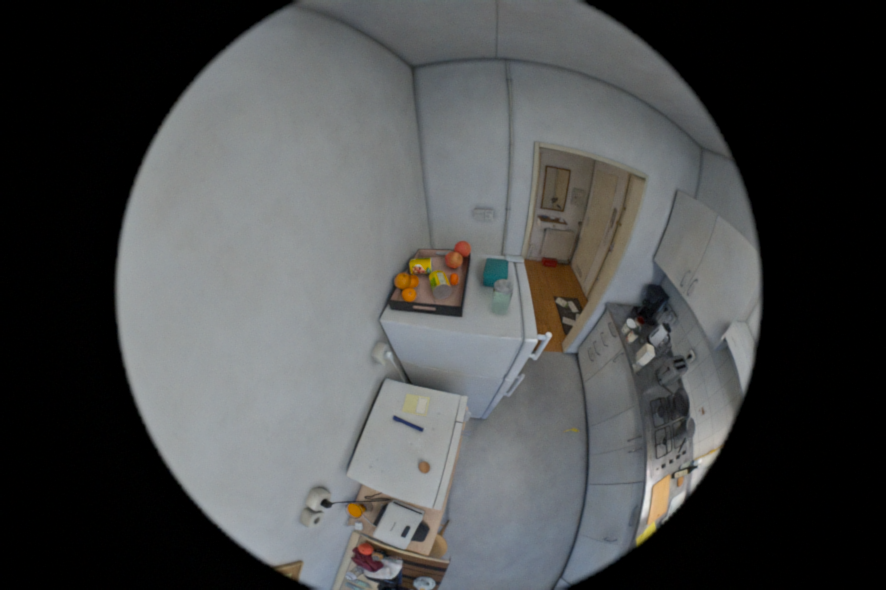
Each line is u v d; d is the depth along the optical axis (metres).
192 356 0.115
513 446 1.267
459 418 0.636
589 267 2.517
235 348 0.213
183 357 0.095
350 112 0.385
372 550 0.270
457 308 0.654
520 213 1.104
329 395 0.484
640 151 0.504
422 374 0.979
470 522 0.745
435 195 1.169
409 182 0.912
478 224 1.237
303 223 0.366
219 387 0.159
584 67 0.282
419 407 0.679
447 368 0.848
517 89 0.587
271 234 0.286
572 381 1.637
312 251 0.411
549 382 1.695
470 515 0.803
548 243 3.105
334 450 0.462
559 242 3.015
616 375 1.017
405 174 0.850
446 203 1.190
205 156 0.085
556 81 0.466
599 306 1.379
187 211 0.092
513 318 0.653
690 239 0.446
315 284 0.435
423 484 0.437
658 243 0.803
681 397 0.417
